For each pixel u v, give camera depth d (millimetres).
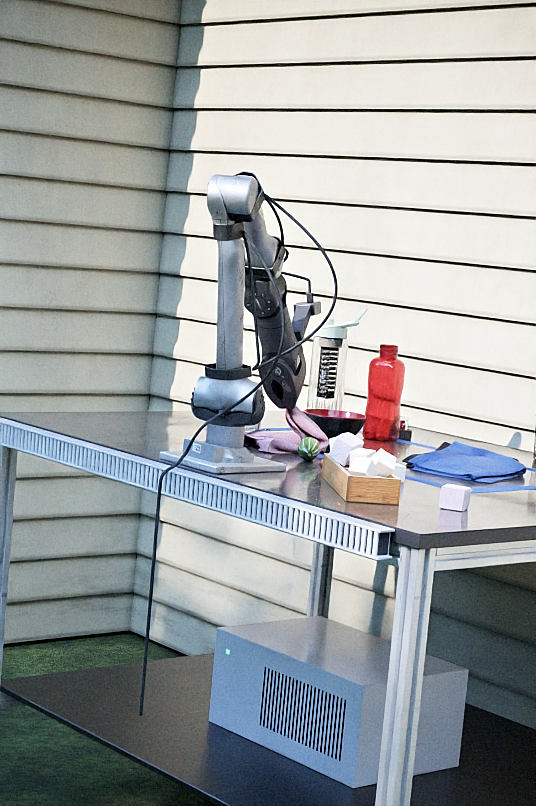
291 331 2976
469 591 3711
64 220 4395
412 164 3857
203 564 4464
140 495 4691
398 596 2372
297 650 3040
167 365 4603
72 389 4488
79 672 3429
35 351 4410
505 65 3632
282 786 2843
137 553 4719
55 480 4507
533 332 3569
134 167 4521
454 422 3751
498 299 3639
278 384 3054
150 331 4635
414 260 3853
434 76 3797
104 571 4650
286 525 2503
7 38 4212
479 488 2810
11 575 4455
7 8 4207
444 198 3764
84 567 4607
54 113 4336
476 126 3696
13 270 4329
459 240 3732
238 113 4361
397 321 3891
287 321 2958
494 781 2972
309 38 4133
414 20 3850
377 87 3940
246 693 3088
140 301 4594
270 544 4244
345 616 4023
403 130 3874
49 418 3220
